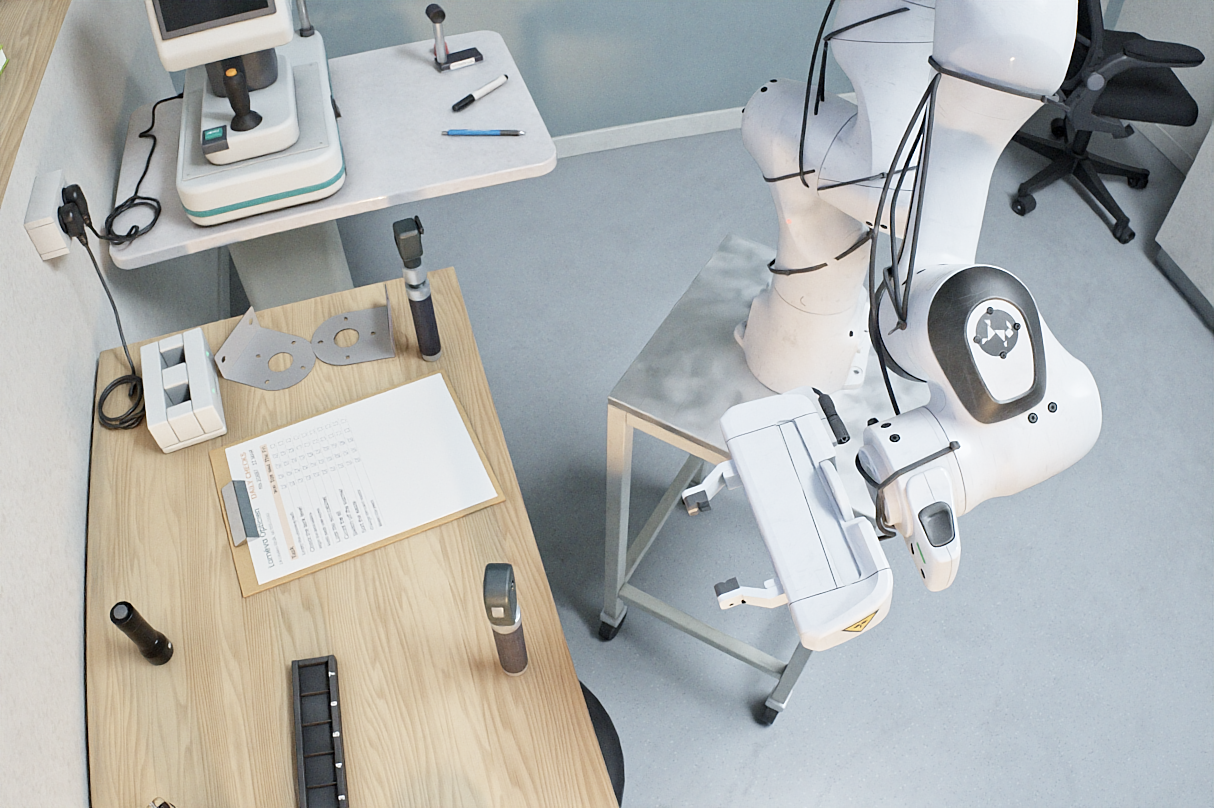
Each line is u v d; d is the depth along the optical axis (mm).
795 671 1423
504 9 2240
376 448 1100
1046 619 1716
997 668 1657
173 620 959
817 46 828
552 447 2012
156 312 1619
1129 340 2200
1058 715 1585
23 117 605
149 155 1443
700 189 2571
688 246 2417
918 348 615
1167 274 2364
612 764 1037
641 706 1641
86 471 1107
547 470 1974
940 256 693
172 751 864
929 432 611
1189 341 2199
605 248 2415
